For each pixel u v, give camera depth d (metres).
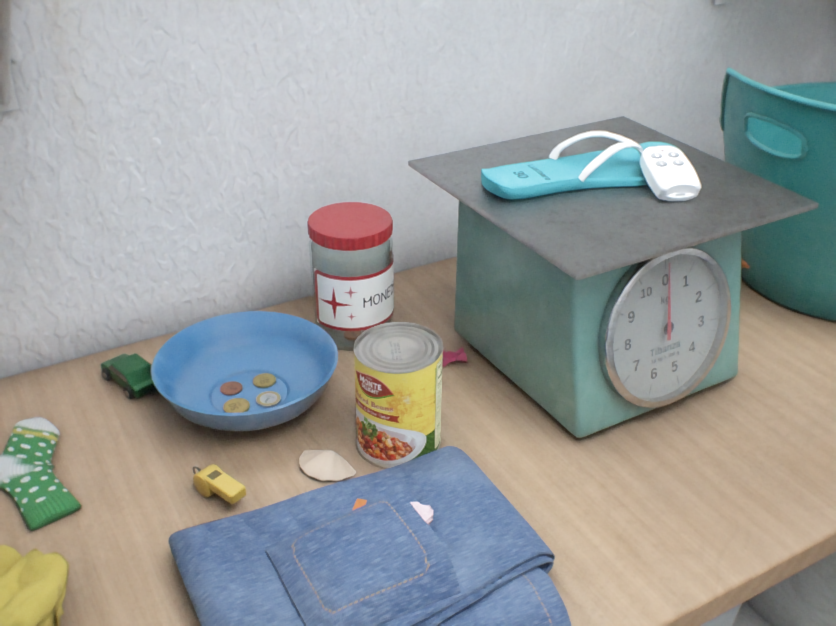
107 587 0.674
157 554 0.702
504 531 0.685
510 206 0.793
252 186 0.944
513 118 1.074
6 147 0.804
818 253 0.949
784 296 1.013
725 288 0.835
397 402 0.752
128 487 0.766
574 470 0.790
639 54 1.128
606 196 0.813
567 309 0.774
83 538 0.716
